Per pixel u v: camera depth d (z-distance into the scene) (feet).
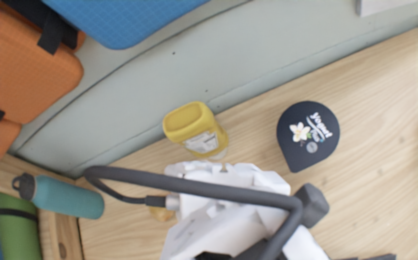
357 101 1.202
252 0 0.942
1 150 0.869
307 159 1.035
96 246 1.524
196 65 1.238
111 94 1.241
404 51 1.126
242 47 1.199
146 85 1.266
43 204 1.130
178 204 0.484
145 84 1.256
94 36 0.571
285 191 0.418
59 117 1.250
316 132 1.064
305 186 0.217
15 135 0.858
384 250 0.797
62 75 0.644
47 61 0.561
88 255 1.518
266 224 0.238
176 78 1.285
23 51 0.469
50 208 1.189
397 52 1.155
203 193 0.212
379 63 1.205
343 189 1.065
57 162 1.685
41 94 0.687
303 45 1.276
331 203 1.066
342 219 1.002
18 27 0.414
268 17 1.045
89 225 1.627
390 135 1.031
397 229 0.806
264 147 1.350
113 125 1.491
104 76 1.113
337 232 0.985
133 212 1.518
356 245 0.901
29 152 1.440
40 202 1.118
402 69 1.104
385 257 0.715
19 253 1.079
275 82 1.548
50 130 1.320
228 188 0.212
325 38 1.250
